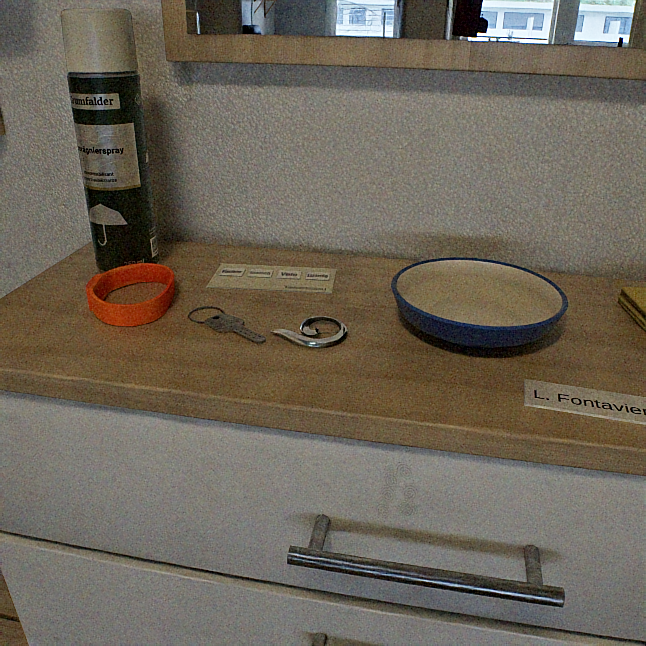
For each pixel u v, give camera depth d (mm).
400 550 379
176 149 552
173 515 404
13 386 371
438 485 349
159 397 352
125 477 396
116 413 372
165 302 434
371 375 367
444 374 369
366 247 560
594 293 483
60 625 493
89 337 403
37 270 642
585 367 379
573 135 483
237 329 412
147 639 477
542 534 352
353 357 386
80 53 418
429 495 354
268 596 423
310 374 366
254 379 360
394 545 378
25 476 416
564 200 507
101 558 444
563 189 504
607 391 352
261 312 441
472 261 465
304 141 527
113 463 392
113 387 355
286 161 538
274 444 359
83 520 425
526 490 339
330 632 428
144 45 515
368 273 511
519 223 524
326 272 506
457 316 427
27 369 365
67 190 592
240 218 571
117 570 443
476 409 337
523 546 358
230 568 417
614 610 368
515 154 498
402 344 402
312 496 372
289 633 438
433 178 520
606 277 530
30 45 533
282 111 519
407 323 429
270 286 480
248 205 564
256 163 544
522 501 343
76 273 501
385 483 356
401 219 542
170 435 371
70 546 453
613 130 476
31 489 421
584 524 343
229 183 557
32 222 617
